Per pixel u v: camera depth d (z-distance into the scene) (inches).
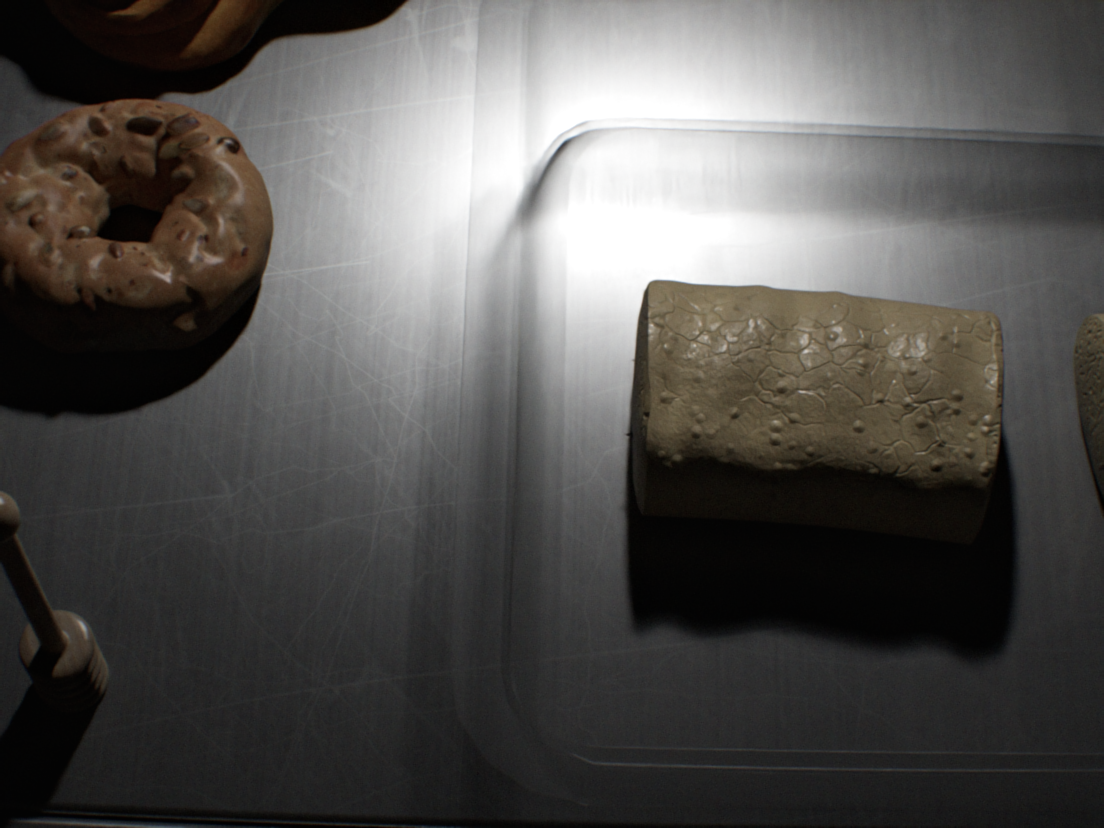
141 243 24.09
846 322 22.77
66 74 26.11
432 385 24.16
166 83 26.07
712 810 21.89
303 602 22.89
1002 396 22.56
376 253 24.96
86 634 21.56
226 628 22.72
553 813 21.85
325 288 24.73
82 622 21.63
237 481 23.54
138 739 22.11
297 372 24.20
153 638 22.65
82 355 24.25
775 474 22.36
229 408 23.97
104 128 24.54
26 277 23.47
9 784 21.84
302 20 26.56
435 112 25.93
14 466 23.57
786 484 22.39
